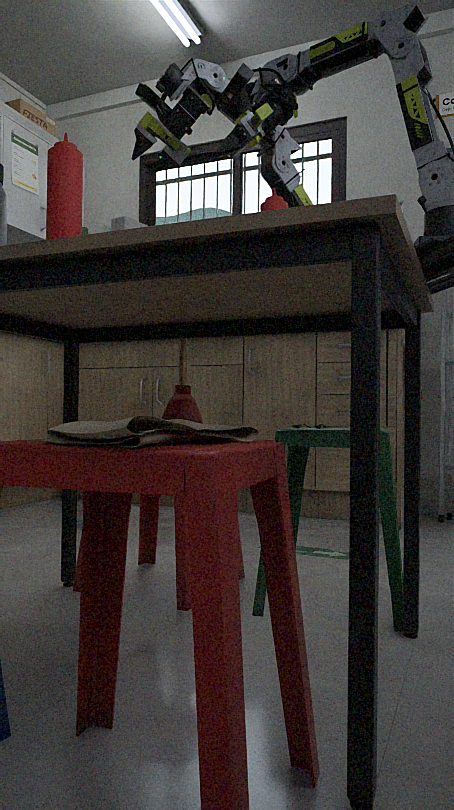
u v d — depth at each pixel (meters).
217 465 0.529
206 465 0.527
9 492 2.937
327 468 2.649
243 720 0.529
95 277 0.886
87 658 0.880
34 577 1.733
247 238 0.795
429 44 3.016
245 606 1.492
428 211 1.032
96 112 3.814
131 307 1.317
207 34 3.175
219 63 3.437
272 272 0.982
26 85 3.688
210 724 0.499
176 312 1.374
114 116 3.759
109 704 0.898
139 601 1.522
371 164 3.121
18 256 0.905
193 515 0.526
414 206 3.032
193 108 1.331
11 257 0.911
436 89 2.999
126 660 1.154
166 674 1.094
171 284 1.081
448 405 2.843
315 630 1.329
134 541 2.244
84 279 0.894
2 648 1.205
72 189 0.926
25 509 2.961
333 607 1.491
